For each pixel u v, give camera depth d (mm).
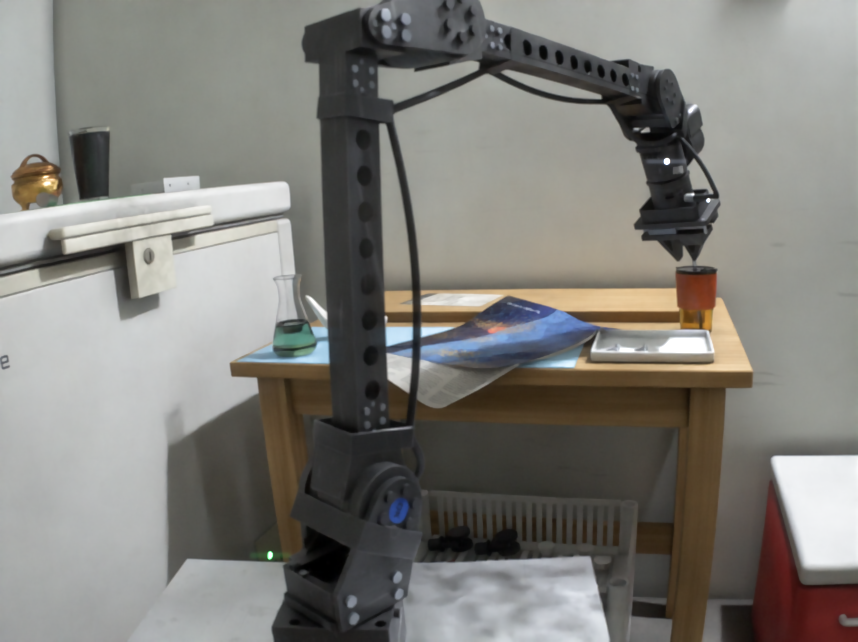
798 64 1089
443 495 1296
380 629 543
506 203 1310
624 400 869
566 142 1251
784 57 1094
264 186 1277
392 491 558
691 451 844
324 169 543
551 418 903
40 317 784
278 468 1034
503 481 1436
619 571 1139
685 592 886
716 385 799
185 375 1066
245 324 1229
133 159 1539
